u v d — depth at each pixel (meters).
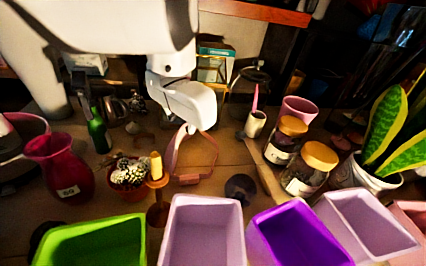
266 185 0.457
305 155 0.389
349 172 0.442
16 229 0.319
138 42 0.189
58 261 0.243
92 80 0.672
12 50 0.396
